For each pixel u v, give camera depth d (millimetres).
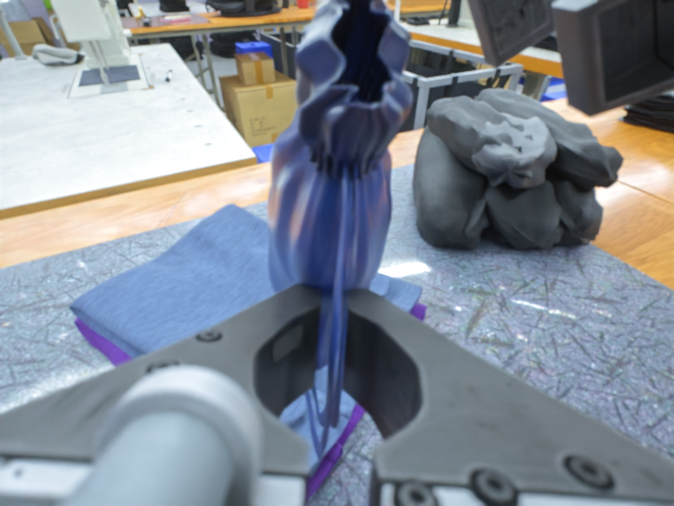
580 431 51
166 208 435
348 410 219
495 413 54
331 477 202
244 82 2305
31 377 255
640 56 78
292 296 102
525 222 335
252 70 2277
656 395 237
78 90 865
